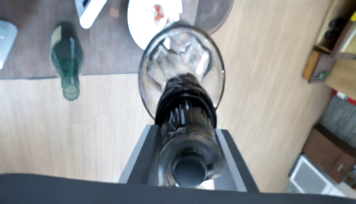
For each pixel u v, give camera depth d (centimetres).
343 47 226.2
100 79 125.7
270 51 205.8
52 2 38.3
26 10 36.8
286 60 229.9
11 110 106.1
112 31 47.0
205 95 10.4
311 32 233.7
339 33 266.5
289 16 197.5
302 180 412.7
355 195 356.7
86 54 46.2
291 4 191.1
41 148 124.2
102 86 128.3
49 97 113.9
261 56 201.4
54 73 44.2
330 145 360.3
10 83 100.6
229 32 164.9
